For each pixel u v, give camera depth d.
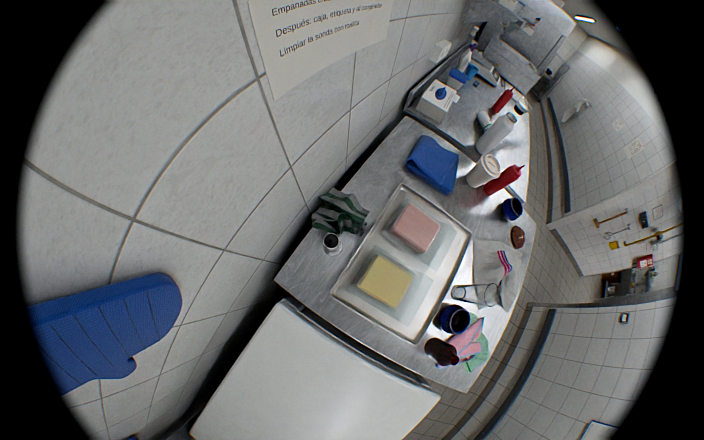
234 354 0.770
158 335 0.162
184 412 0.408
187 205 0.177
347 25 0.177
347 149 0.547
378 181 0.595
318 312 0.492
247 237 0.356
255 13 0.084
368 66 0.311
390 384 0.446
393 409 0.421
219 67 0.107
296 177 0.394
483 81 0.861
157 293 0.146
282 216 0.450
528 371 0.838
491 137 0.560
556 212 1.480
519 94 0.908
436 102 0.622
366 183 0.590
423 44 0.419
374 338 0.482
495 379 1.118
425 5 0.236
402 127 0.661
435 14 0.300
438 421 1.066
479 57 0.807
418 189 0.598
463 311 0.480
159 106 0.082
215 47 0.087
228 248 0.312
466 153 0.686
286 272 0.512
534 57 0.812
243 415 0.376
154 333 0.152
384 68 0.367
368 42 0.243
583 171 1.081
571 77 1.155
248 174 0.254
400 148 0.633
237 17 0.076
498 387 1.014
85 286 0.053
